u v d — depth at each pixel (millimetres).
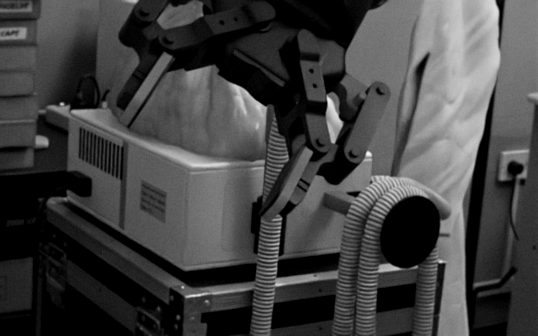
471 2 2540
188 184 1506
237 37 637
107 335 1654
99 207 1721
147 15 617
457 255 2617
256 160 1555
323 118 635
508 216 3563
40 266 1837
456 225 2599
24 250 2189
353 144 635
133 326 1580
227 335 1505
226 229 1547
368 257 1481
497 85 3415
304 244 1622
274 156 1444
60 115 2458
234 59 635
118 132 1662
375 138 3190
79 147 1763
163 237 1569
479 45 2558
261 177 1559
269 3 647
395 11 3135
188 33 623
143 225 1613
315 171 622
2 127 2071
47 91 2610
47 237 1813
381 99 659
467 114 2568
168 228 1556
